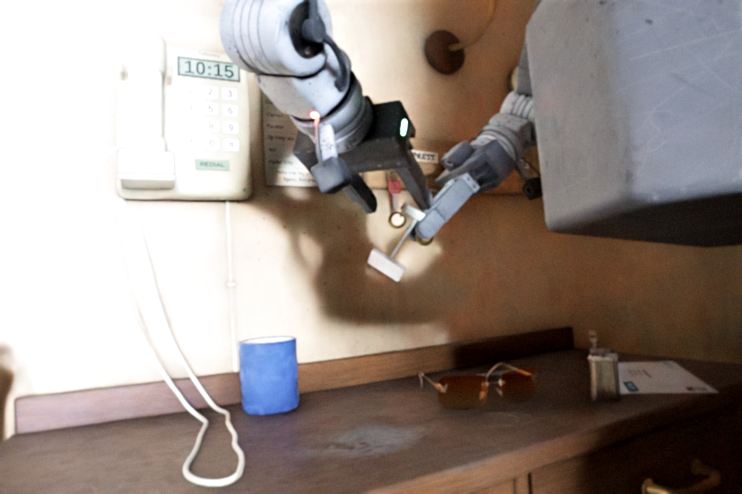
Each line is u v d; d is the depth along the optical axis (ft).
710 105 0.326
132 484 1.273
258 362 1.959
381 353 2.551
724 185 0.323
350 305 2.653
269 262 2.481
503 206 3.198
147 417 2.022
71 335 2.064
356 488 1.176
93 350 2.096
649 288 3.789
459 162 2.062
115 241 2.177
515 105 2.227
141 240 2.134
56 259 2.066
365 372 2.491
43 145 2.083
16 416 1.824
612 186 0.389
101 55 2.220
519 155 2.145
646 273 3.790
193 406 2.116
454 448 1.417
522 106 2.207
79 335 2.077
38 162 2.069
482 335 3.022
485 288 3.067
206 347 2.306
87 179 2.149
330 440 1.574
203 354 2.297
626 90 0.369
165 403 2.068
